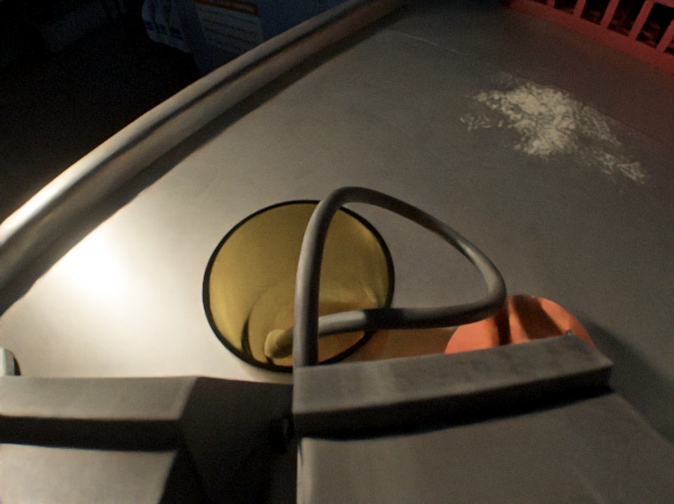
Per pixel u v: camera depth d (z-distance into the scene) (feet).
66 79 7.171
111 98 6.398
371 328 0.392
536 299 0.511
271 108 1.105
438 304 0.719
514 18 1.470
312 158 0.966
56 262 0.816
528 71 1.198
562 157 0.942
